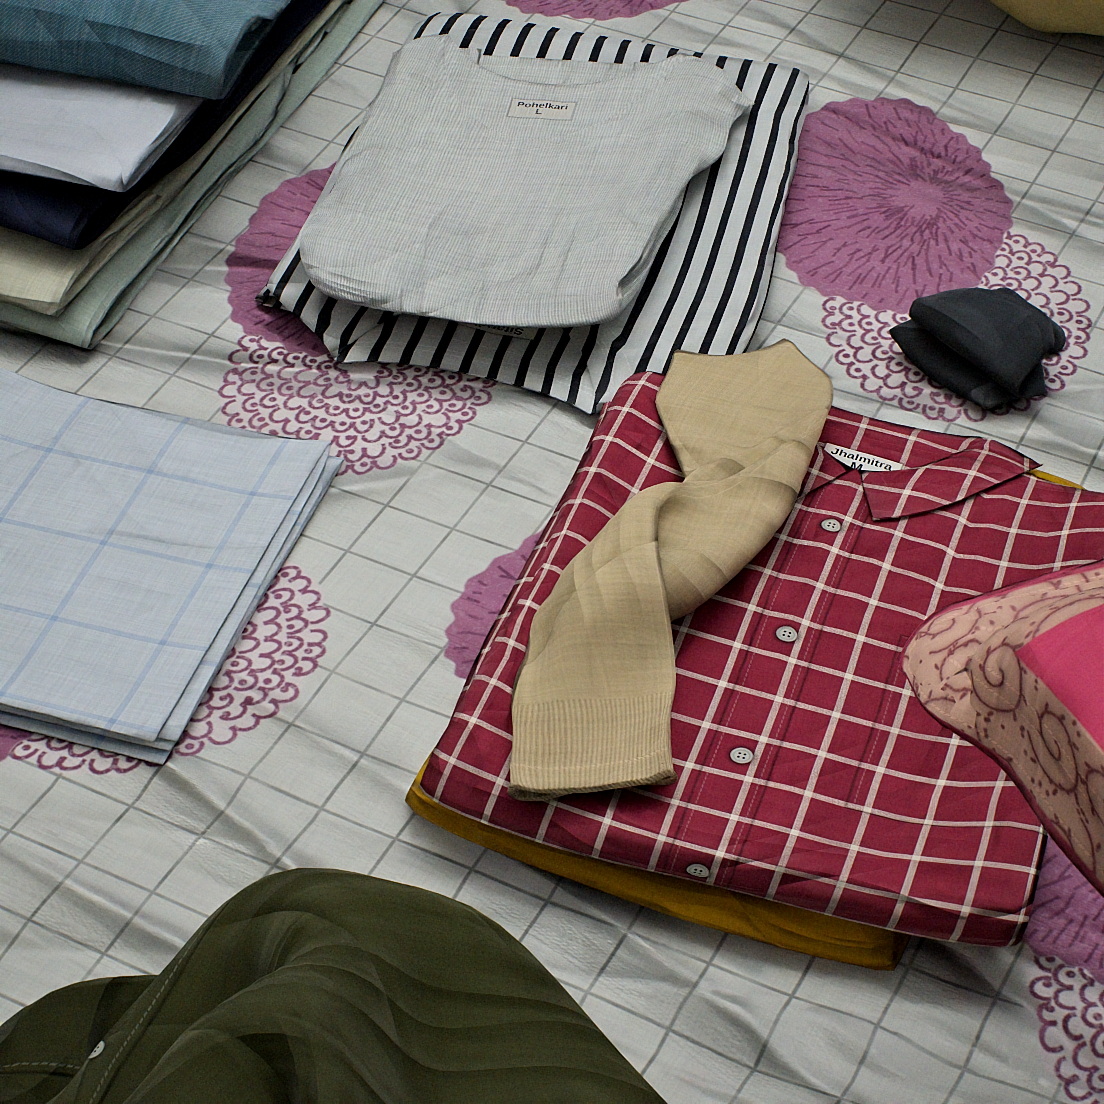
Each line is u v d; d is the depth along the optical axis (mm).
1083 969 1015
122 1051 863
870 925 1002
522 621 1080
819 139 1426
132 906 1035
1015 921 981
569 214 1311
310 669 1130
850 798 1035
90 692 1106
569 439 1243
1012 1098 972
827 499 1157
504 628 1080
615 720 1043
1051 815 793
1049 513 1150
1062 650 799
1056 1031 992
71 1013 891
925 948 1023
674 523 1108
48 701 1100
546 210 1316
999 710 816
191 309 1314
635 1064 983
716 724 1062
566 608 1056
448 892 1040
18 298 1270
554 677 1044
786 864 1004
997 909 983
